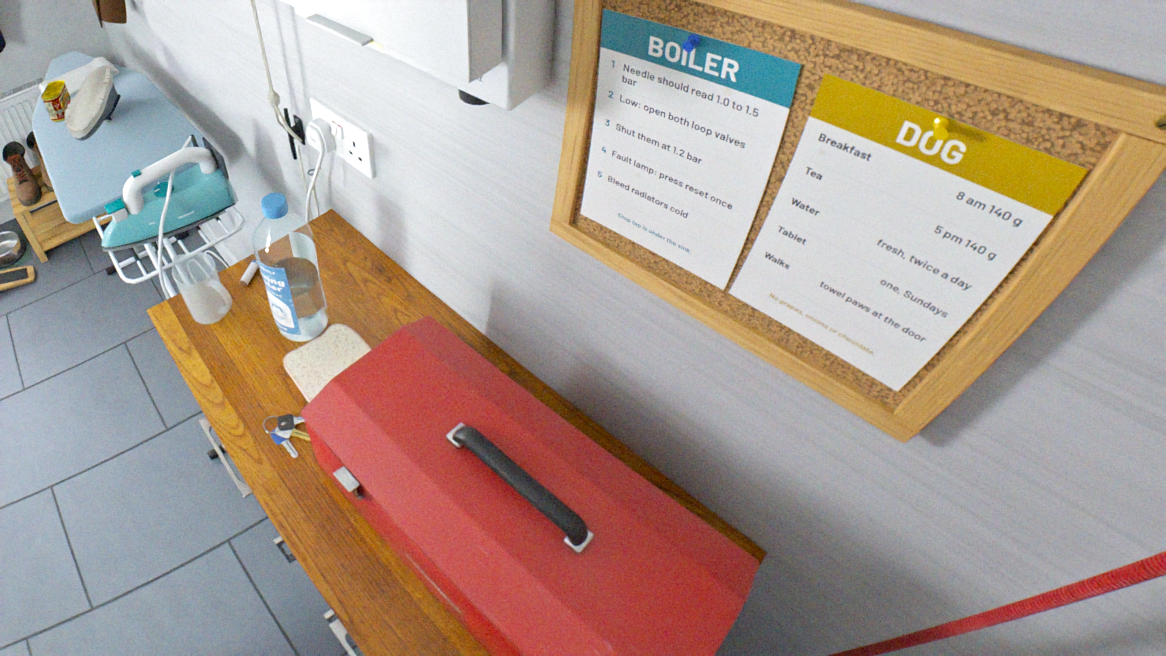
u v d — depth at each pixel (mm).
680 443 404
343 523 492
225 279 884
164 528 1158
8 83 2360
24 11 2311
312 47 831
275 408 651
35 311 1964
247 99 1172
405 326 560
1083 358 115
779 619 296
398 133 708
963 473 166
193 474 1301
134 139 1354
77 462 1365
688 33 312
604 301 466
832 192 239
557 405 555
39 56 2400
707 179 325
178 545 1110
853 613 227
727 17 284
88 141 1384
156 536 1138
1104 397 105
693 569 252
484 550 328
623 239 414
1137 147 93
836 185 236
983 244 157
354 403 486
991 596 139
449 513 365
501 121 529
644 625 232
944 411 180
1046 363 130
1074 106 114
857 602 225
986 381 158
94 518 1196
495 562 317
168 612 945
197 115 1605
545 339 567
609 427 498
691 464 393
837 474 250
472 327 698
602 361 487
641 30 345
